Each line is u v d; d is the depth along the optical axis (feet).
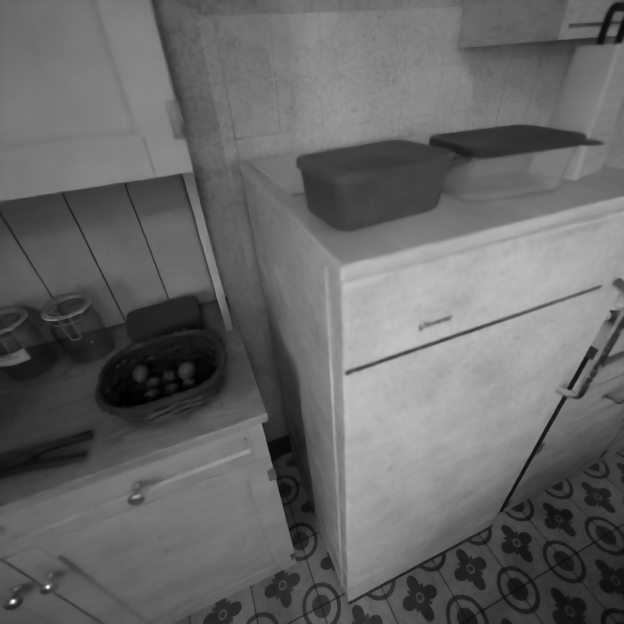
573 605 3.495
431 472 2.426
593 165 1.816
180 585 3.025
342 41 2.504
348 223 1.362
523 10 2.267
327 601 3.635
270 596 3.697
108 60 1.396
